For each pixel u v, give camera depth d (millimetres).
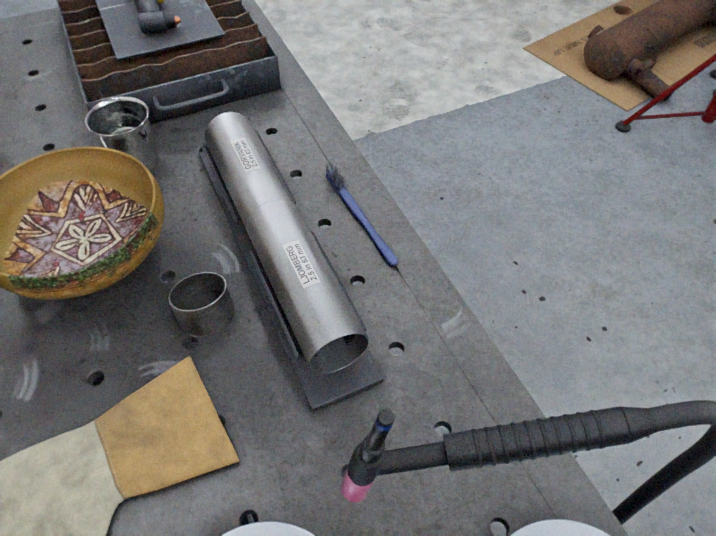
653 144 2164
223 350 620
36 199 677
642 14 2401
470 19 2708
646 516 1352
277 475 539
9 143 826
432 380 599
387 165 2091
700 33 2626
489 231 1896
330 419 573
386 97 2338
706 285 1763
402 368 607
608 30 2336
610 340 1644
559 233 1892
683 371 1584
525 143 2166
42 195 681
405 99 2330
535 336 1652
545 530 483
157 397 572
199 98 820
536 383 1561
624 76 2420
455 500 525
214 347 623
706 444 435
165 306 655
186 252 704
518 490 531
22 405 581
